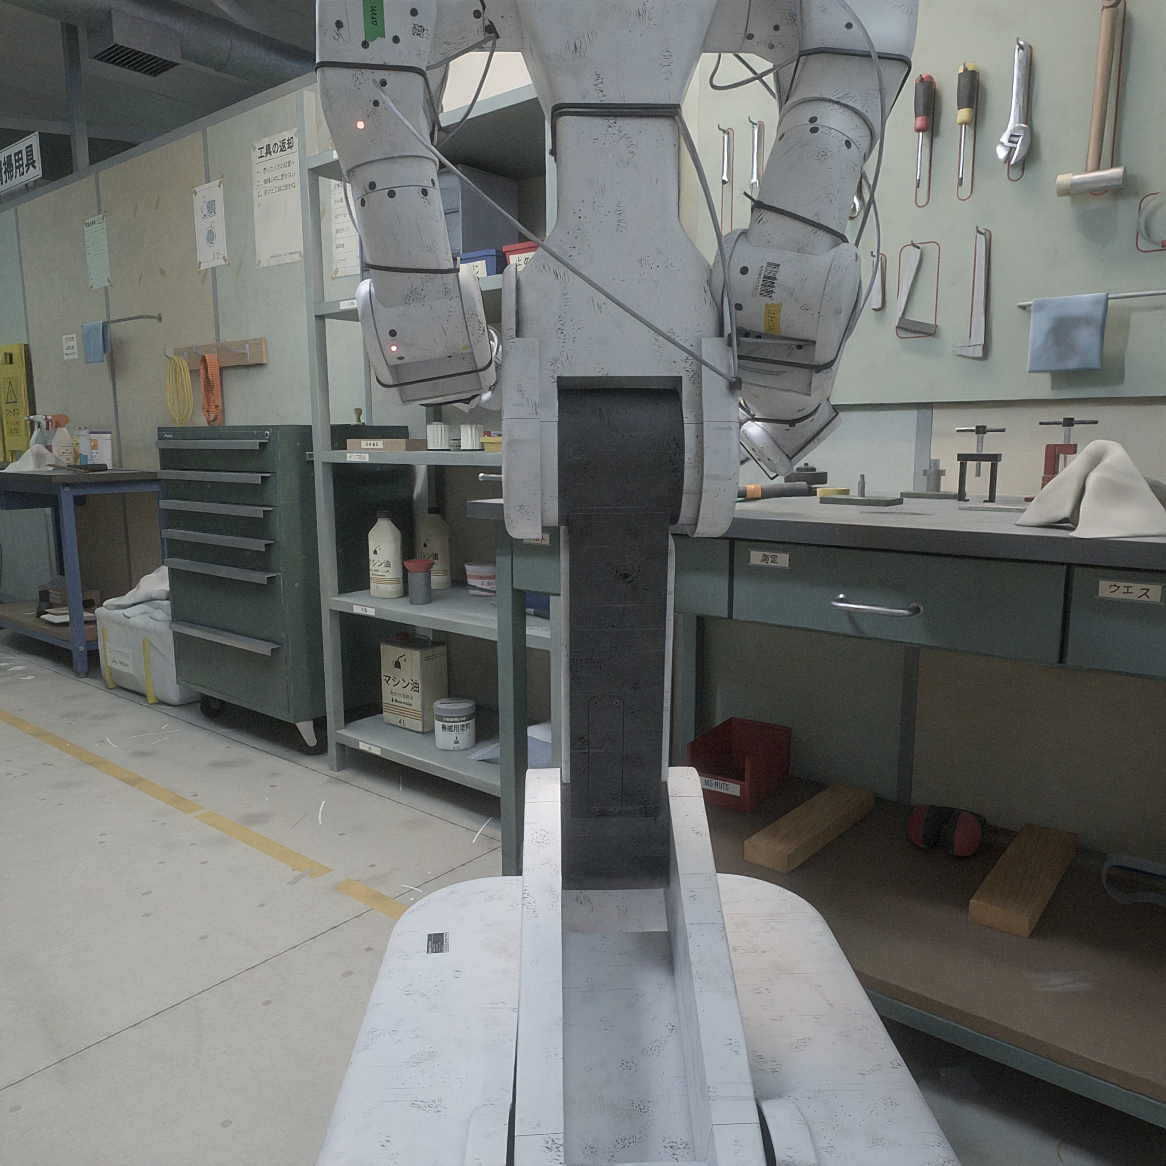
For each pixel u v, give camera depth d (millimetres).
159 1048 1432
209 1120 1281
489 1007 910
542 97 908
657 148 850
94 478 3566
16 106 5893
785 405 943
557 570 1617
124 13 3546
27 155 4394
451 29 867
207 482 2776
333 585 2536
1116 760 1733
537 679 2669
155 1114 1292
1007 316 1735
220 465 2717
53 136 6239
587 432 846
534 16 843
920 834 1714
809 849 1710
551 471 848
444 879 1974
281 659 2640
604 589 900
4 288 4741
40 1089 1343
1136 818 1724
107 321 3911
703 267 856
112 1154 1221
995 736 1868
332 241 3005
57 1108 1305
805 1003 915
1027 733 1828
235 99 5787
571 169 849
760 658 2191
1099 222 1621
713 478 842
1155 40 1538
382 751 2459
